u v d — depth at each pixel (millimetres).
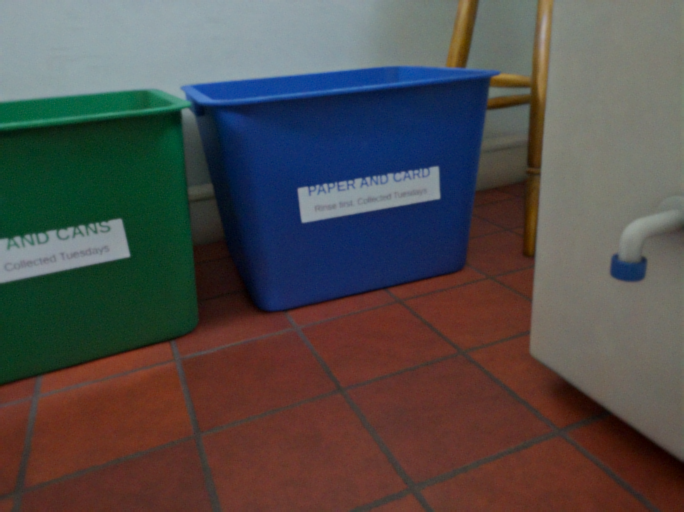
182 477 486
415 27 1089
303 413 555
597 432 503
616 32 396
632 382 446
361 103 681
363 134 698
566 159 462
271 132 657
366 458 491
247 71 992
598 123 425
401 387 584
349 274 775
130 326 678
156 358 673
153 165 617
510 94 1225
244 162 663
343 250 756
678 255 386
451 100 722
